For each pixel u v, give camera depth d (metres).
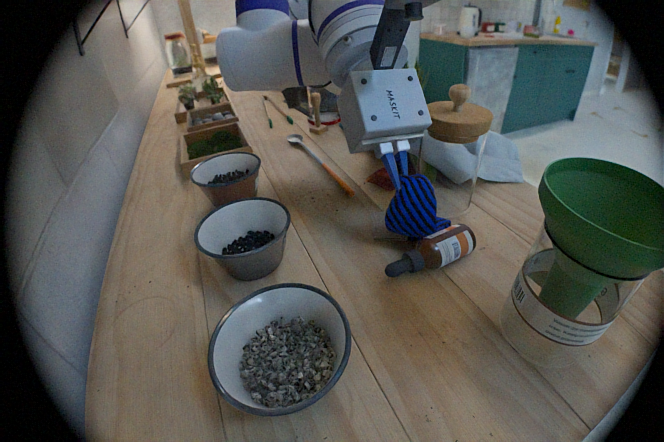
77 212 0.339
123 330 0.279
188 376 0.242
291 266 0.340
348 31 0.287
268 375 0.218
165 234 0.399
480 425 0.202
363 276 0.322
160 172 0.551
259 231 0.363
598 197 0.207
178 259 0.358
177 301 0.307
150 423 0.210
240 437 0.204
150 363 0.251
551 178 0.205
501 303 0.285
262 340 0.237
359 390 0.229
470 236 0.317
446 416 0.209
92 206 0.385
